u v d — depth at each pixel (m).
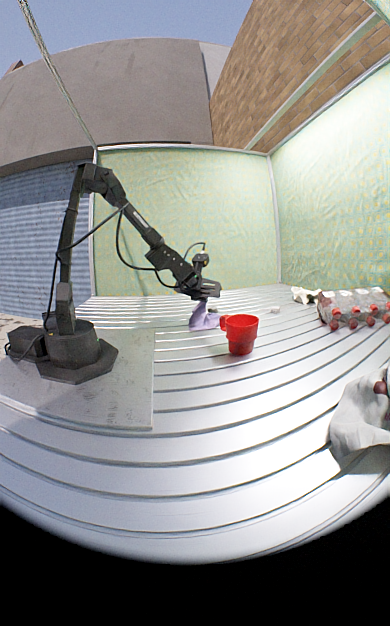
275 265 1.179
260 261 1.162
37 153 2.108
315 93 0.642
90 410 0.184
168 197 1.084
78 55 2.189
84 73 2.230
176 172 1.096
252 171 1.177
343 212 0.640
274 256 1.180
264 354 0.370
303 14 0.344
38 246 2.452
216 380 0.297
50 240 2.499
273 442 0.134
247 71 1.248
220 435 0.160
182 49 2.563
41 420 0.135
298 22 0.428
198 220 1.107
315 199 0.815
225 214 1.134
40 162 2.339
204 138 2.534
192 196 1.106
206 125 2.550
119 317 0.669
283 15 0.481
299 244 0.973
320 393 0.194
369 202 0.492
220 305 0.805
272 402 0.210
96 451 0.113
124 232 1.038
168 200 1.083
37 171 2.466
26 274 2.386
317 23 0.321
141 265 1.047
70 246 0.300
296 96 0.577
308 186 0.854
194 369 0.341
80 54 2.196
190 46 2.598
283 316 0.588
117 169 1.040
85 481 0.058
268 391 0.248
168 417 0.201
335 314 0.392
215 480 0.084
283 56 0.736
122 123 2.346
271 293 0.928
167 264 0.450
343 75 0.413
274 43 0.745
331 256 0.728
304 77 0.663
